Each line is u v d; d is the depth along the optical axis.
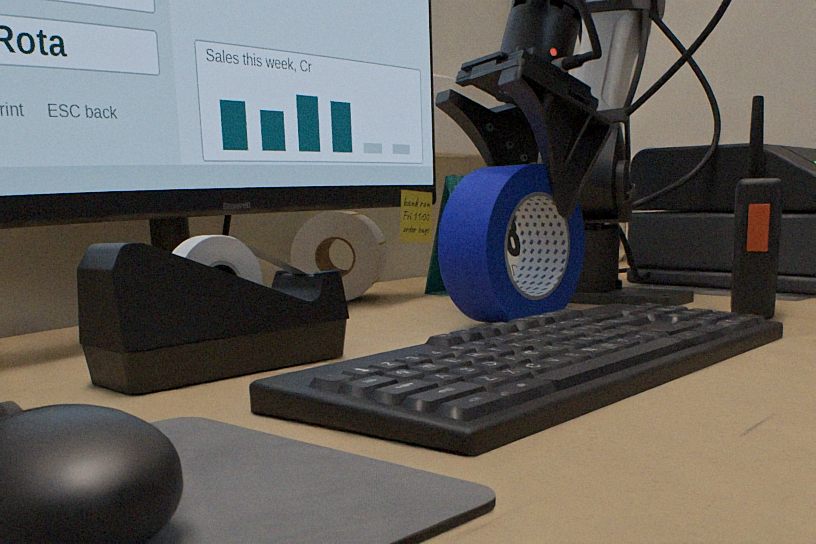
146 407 0.452
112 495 0.228
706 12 1.225
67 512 0.222
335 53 0.747
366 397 0.389
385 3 0.784
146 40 0.605
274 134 0.710
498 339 0.502
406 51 0.816
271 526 0.265
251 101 0.686
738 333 0.551
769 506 0.276
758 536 0.252
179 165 0.645
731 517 0.268
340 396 0.392
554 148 0.655
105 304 0.474
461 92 1.126
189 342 0.493
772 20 1.170
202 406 0.449
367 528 0.260
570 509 0.281
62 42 0.557
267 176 0.712
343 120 0.768
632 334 0.519
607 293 0.810
